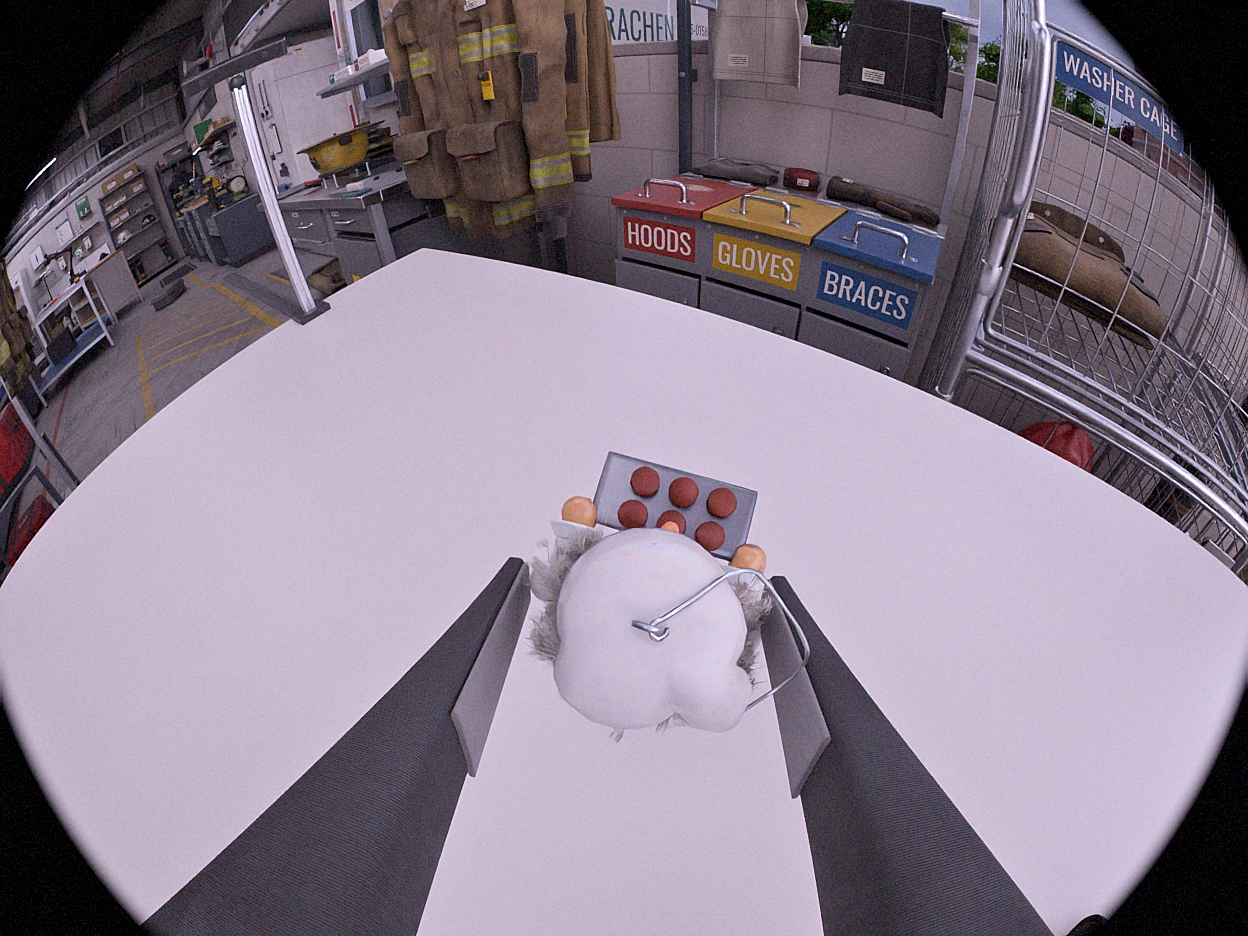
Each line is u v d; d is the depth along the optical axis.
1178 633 0.218
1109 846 0.131
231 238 3.720
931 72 0.666
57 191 2.819
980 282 0.446
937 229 0.908
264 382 0.548
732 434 0.419
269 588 0.322
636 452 0.409
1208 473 0.319
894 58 0.689
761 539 0.340
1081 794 0.170
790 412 0.437
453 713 0.059
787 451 0.401
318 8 2.338
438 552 0.345
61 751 0.174
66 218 3.264
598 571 0.065
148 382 2.336
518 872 0.195
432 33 0.776
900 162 0.975
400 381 0.510
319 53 2.677
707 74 1.109
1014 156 0.330
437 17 0.729
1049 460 0.376
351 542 0.354
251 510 0.382
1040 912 0.124
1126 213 0.614
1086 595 0.270
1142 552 0.284
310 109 2.966
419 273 0.748
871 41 0.691
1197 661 0.191
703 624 0.061
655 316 0.573
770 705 0.256
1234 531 0.284
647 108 1.296
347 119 3.314
